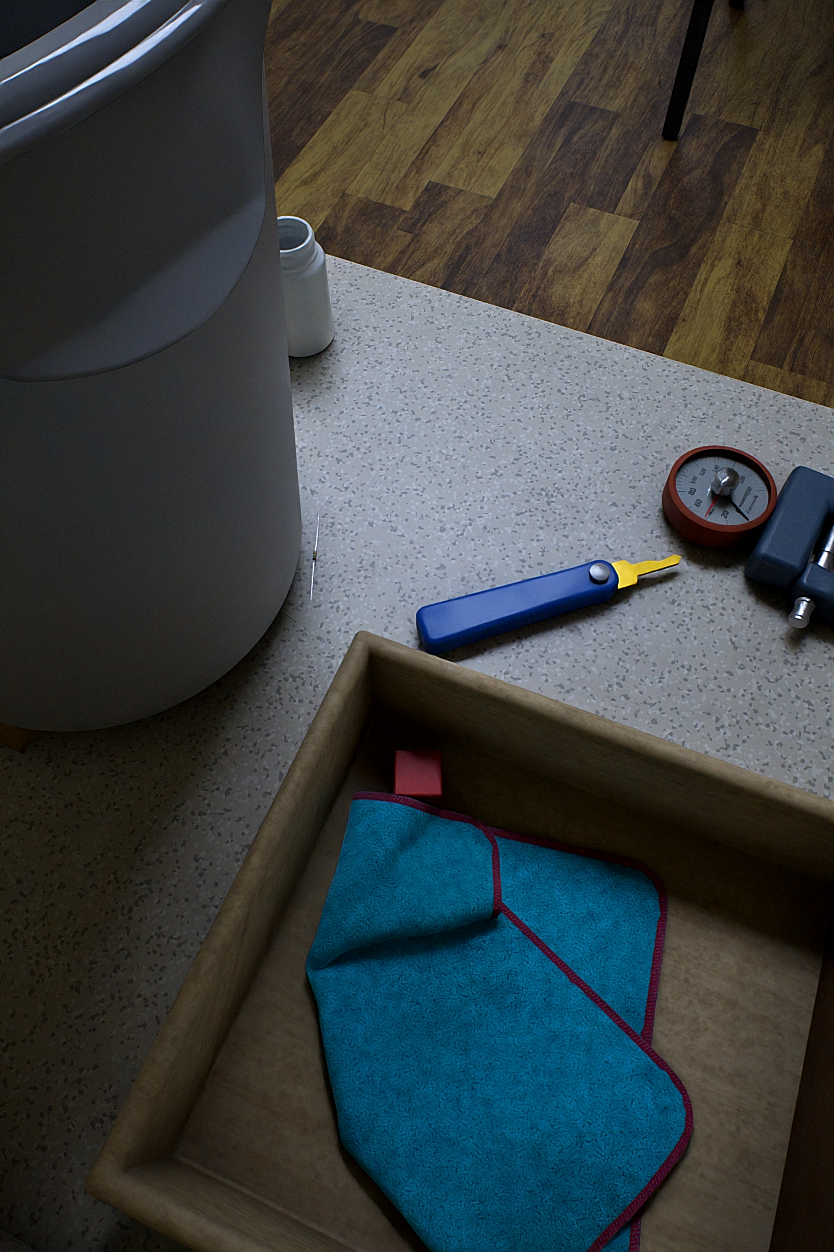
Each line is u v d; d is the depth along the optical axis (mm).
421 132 1961
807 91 2006
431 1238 360
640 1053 400
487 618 503
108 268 204
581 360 619
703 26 1716
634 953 423
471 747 475
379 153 1929
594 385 608
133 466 301
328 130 1971
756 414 593
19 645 361
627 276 1737
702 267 1745
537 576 537
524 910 433
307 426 595
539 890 437
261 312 329
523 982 416
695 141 1929
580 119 1973
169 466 317
